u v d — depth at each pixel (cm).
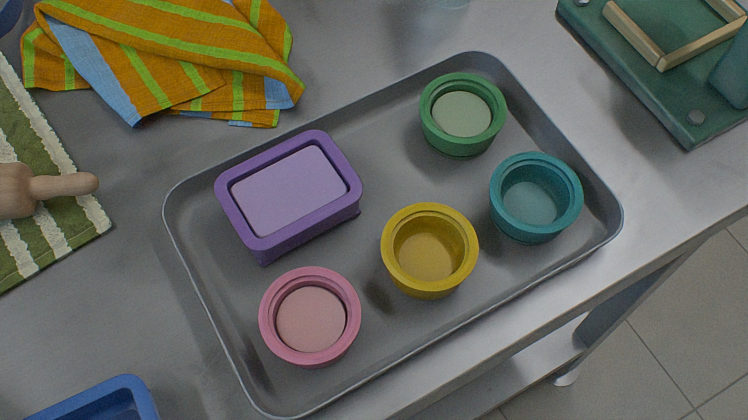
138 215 51.9
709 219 51.8
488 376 112.2
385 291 48.8
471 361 46.7
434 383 46.0
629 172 53.7
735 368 134.9
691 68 56.6
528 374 112.3
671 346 137.0
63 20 58.3
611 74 58.3
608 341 137.5
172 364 46.5
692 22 59.0
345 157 54.1
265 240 46.5
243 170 49.1
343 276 49.3
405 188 52.7
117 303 48.6
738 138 55.2
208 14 58.6
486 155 54.2
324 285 46.5
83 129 55.6
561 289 49.1
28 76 57.0
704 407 131.3
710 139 54.6
